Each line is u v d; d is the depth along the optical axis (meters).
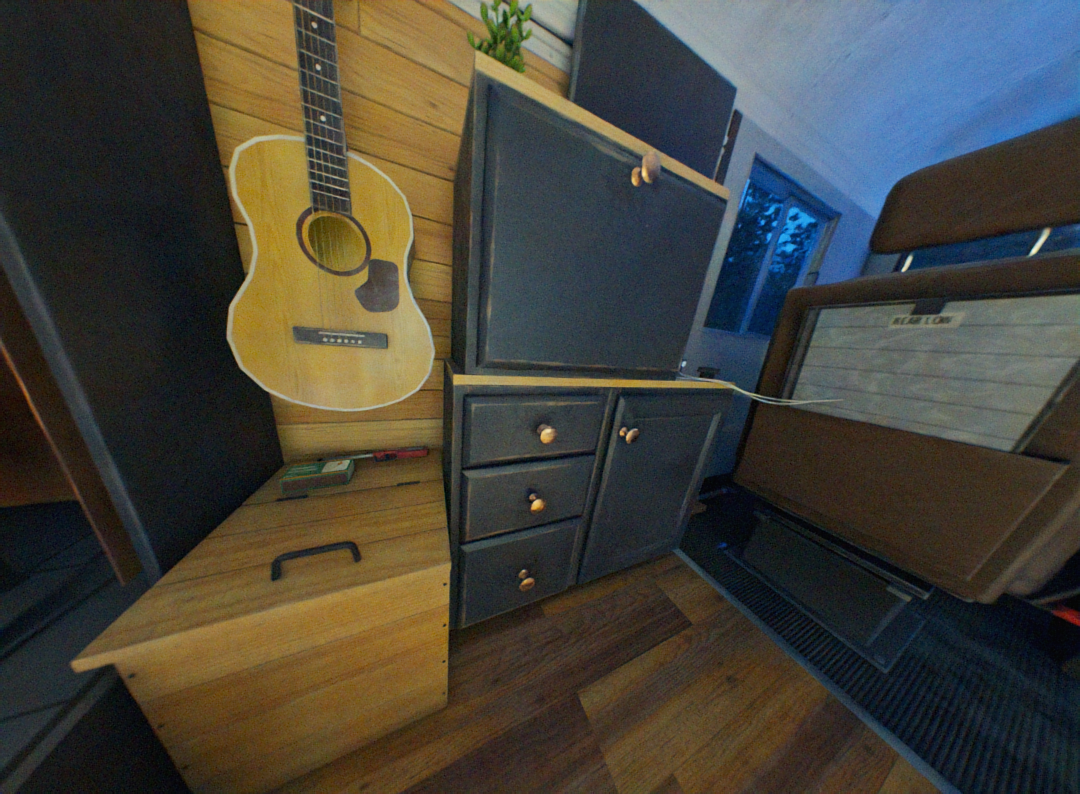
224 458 0.411
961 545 0.453
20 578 0.325
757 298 1.093
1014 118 0.873
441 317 0.613
